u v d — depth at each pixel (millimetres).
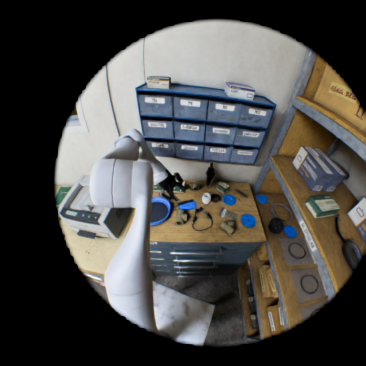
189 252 766
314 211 565
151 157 540
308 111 561
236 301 1257
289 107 696
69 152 825
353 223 567
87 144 808
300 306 598
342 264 422
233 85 564
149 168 264
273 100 720
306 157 734
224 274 1325
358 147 350
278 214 1013
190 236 745
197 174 1048
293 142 846
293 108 688
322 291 652
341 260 433
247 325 1028
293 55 567
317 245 485
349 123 408
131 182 231
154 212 809
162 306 530
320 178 629
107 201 221
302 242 870
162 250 821
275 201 1103
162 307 527
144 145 504
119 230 844
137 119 743
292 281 690
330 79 504
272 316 774
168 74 610
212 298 1253
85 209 737
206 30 494
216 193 994
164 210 831
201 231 775
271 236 877
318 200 570
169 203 877
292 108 688
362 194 682
